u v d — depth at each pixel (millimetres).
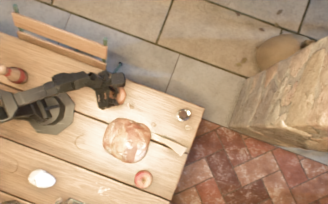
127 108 1430
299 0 2251
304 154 2178
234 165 2171
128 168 1412
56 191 1403
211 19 2238
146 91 1436
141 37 2227
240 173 2167
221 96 2202
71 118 1416
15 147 1415
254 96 1800
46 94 1065
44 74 1438
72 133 1421
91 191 1404
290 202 2156
